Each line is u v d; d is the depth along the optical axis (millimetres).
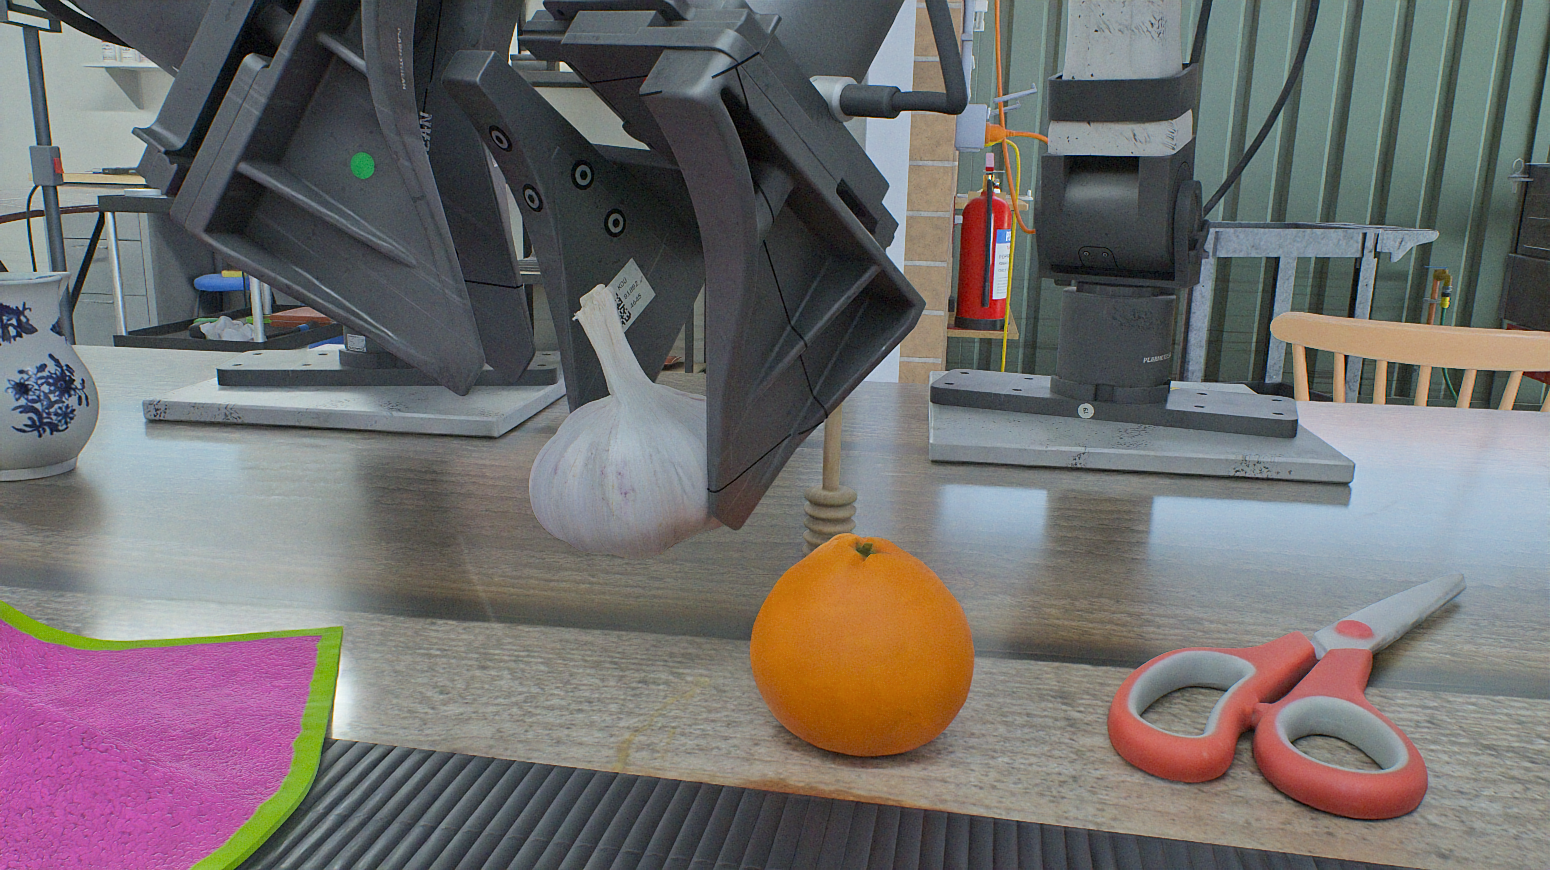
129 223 5181
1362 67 4800
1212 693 340
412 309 312
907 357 2091
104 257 5238
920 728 287
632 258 344
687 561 441
